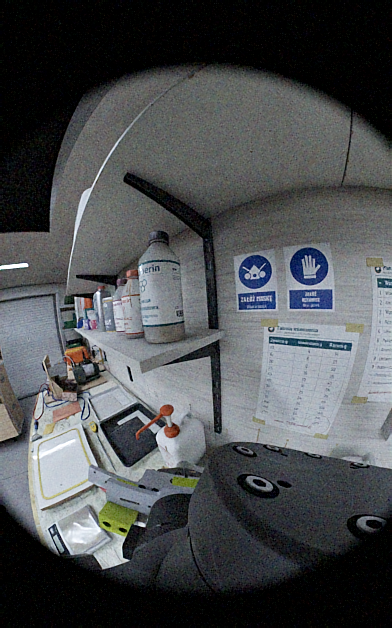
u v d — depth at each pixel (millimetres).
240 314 332
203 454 430
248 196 223
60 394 710
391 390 126
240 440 398
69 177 328
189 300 423
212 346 367
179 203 235
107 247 383
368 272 147
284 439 302
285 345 277
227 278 334
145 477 86
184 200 236
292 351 270
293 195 192
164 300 235
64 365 761
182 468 141
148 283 227
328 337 219
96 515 139
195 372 464
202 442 419
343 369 204
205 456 437
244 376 354
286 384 286
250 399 353
